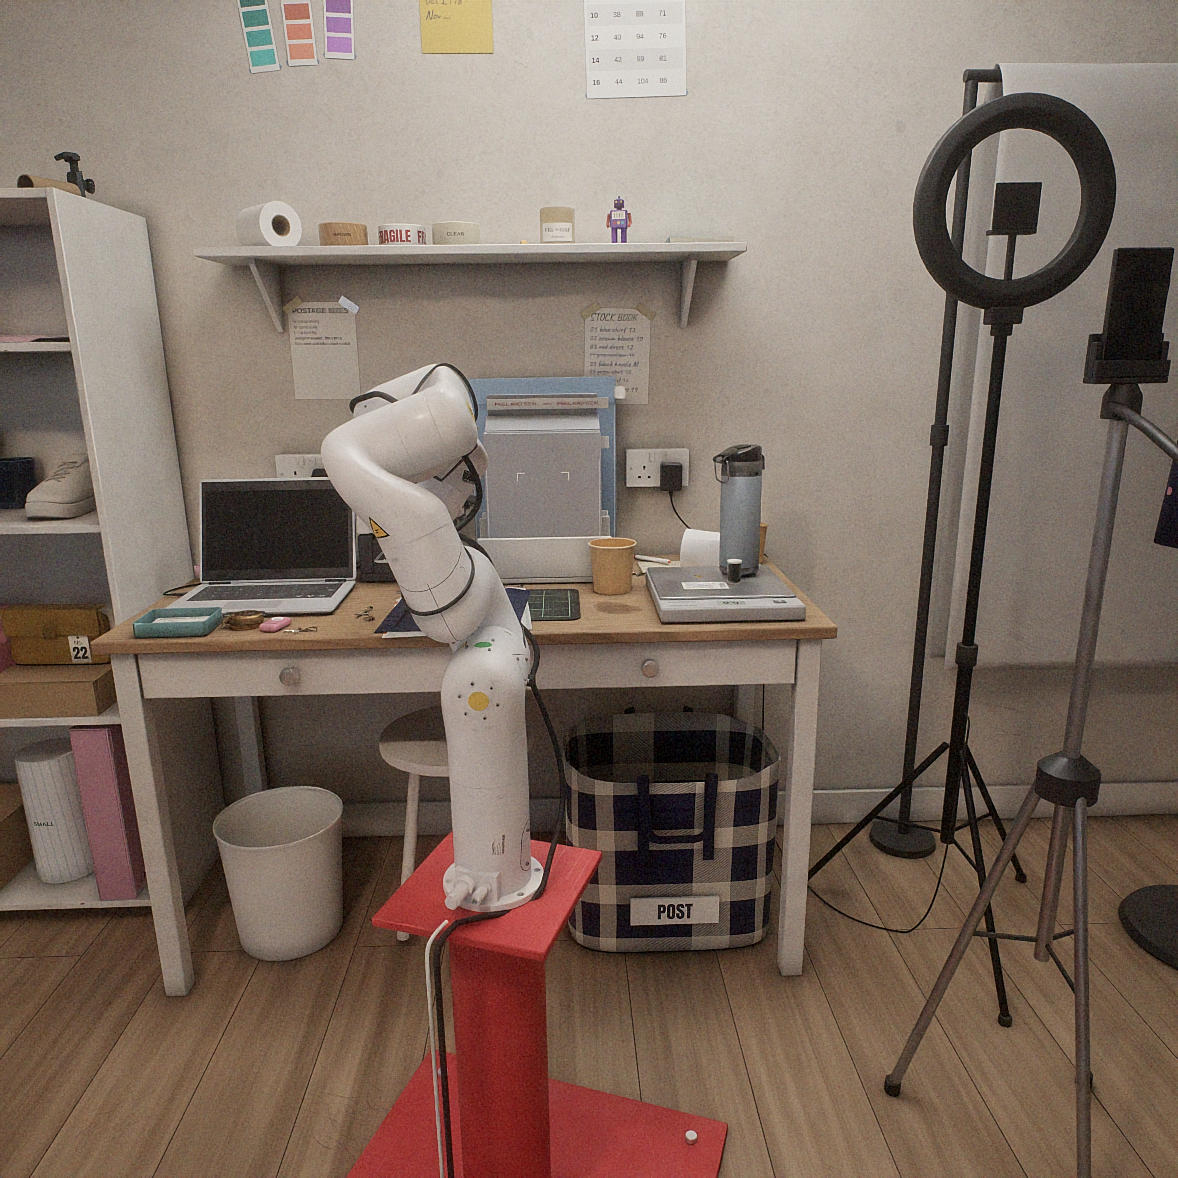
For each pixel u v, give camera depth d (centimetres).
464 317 198.6
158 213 190.9
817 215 195.4
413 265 195.4
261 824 196.9
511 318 199.0
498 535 185.4
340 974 179.6
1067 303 186.9
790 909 173.4
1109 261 185.0
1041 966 179.4
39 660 188.8
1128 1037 160.7
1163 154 179.8
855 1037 161.5
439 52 184.4
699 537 190.9
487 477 182.1
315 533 186.9
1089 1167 121.6
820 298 200.1
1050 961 180.9
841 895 203.6
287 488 187.1
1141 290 106.8
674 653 159.1
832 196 194.5
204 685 157.7
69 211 159.8
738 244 177.7
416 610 98.8
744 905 181.8
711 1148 138.0
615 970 179.8
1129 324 107.8
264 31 182.3
